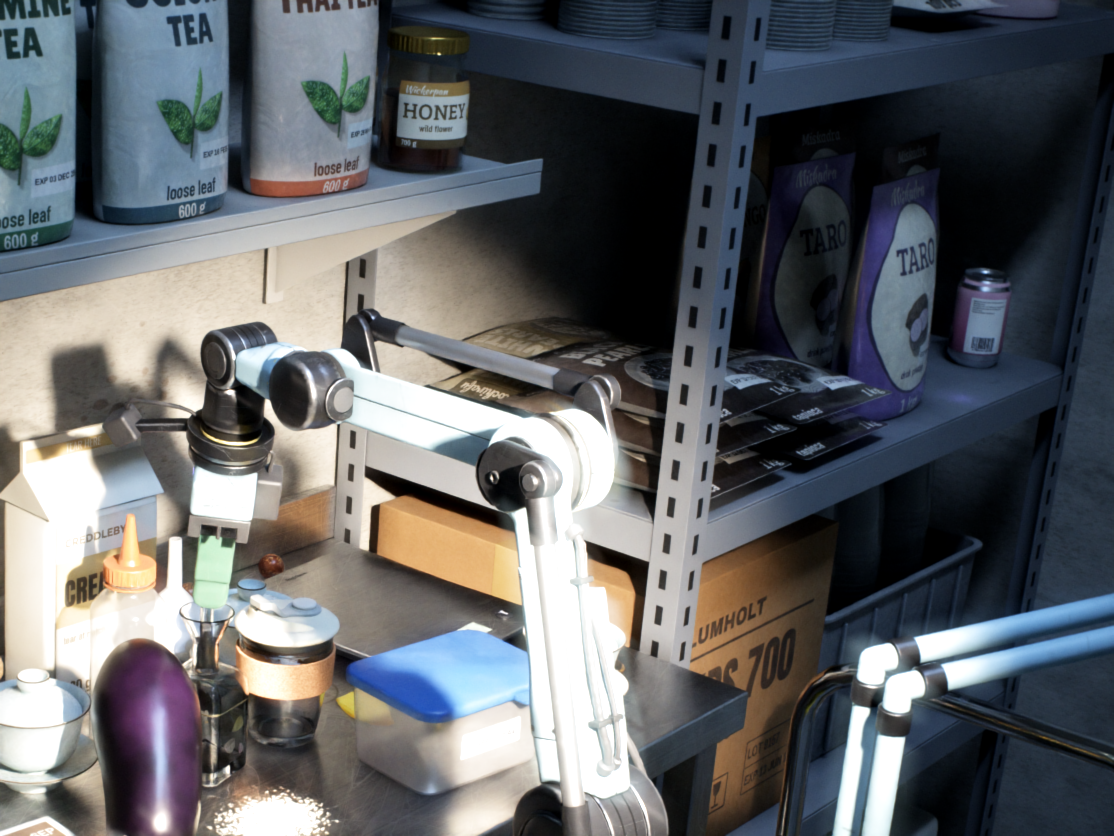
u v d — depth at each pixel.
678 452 2.092
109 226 1.766
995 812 2.989
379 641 2.090
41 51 1.641
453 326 2.503
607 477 1.431
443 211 1.986
